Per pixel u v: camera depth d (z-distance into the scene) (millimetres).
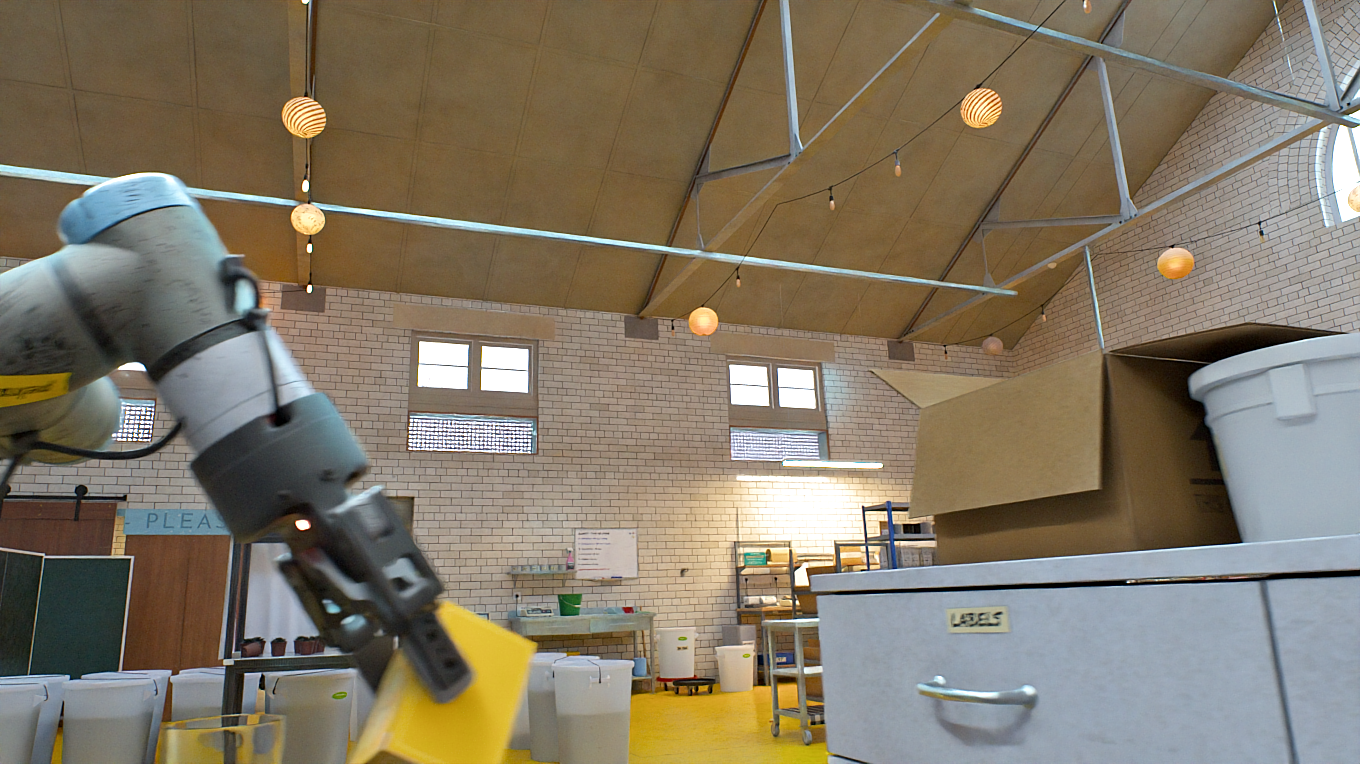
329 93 8573
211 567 9113
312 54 8203
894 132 10403
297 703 5337
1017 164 11163
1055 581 770
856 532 12190
